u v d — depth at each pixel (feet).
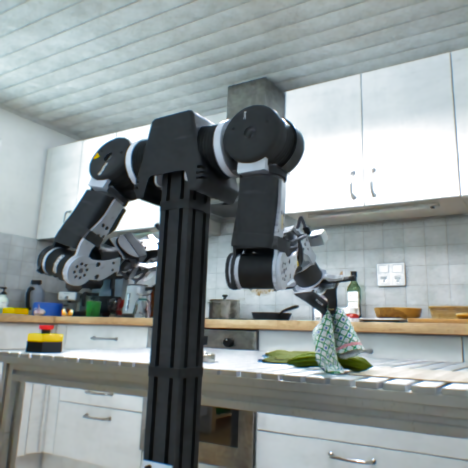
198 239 2.737
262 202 2.429
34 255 11.118
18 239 10.814
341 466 6.035
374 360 4.822
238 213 2.454
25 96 10.354
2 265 10.438
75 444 8.303
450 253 7.684
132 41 8.235
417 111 7.263
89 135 12.392
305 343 6.602
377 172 7.381
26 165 11.189
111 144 3.108
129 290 9.846
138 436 7.677
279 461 6.445
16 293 10.654
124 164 2.954
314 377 2.926
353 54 8.430
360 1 7.073
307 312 8.687
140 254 3.246
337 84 8.045
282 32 7.865
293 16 7.458
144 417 7.606
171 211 2.748
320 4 7.166
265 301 9.155
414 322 5.997
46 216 11.172
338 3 7.132
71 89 9.987
